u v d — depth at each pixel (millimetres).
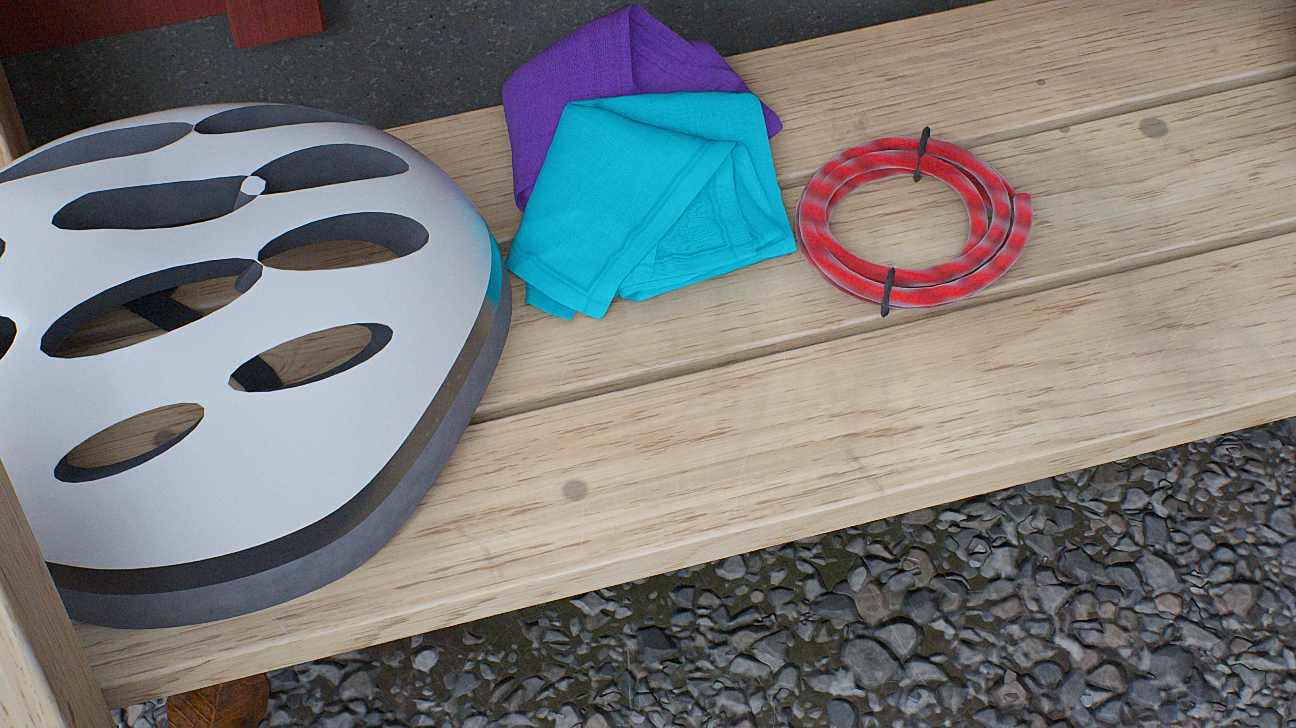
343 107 1163
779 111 1029
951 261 954
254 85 1133
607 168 964
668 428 921
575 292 953
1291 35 1055
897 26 1062
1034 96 1033
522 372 940
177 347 801
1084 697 1076
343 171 875
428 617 878
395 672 1093
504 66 1172
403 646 1102
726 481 905
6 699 709
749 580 1122
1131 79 1039
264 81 1133
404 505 879
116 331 961
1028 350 943
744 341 948
